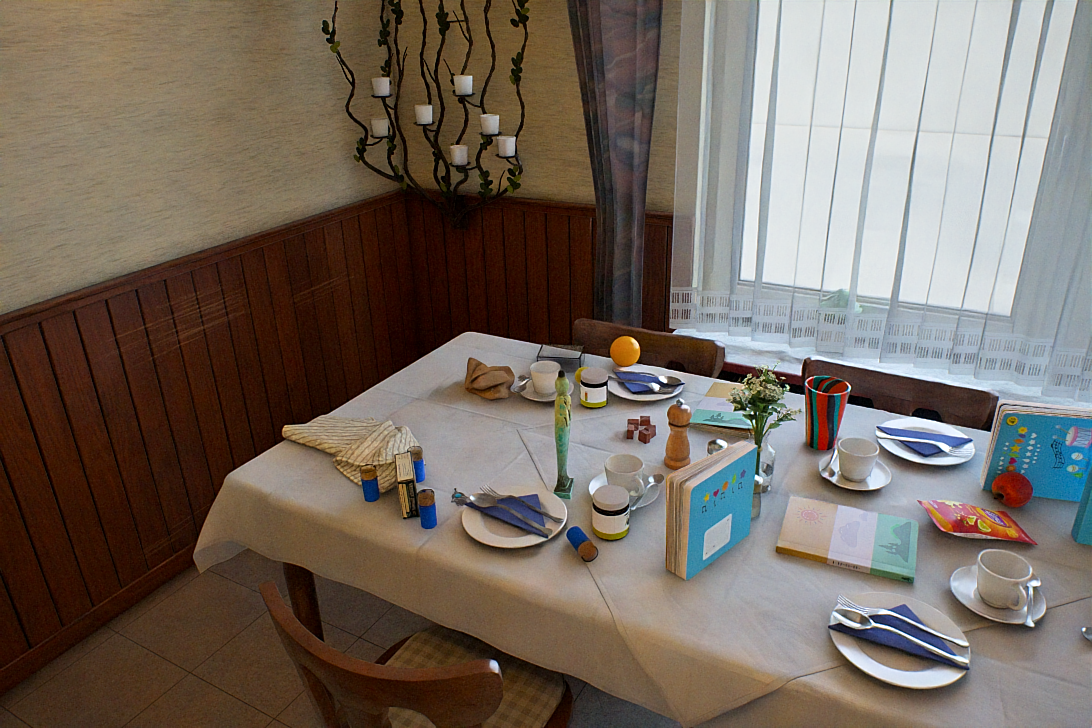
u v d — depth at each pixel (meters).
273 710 2.058
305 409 2.952
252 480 1.688
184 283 2.400
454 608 1.455
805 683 1.146
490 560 1.423
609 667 1.308
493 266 3.156
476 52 2.857
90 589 2.300
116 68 2.111
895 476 1.631
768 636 1.231
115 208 2.181
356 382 3.178
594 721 2.002
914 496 1.564
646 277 2.842
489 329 3.299
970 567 1.334
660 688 1.252
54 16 1.947
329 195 2.888
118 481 2.320
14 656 2.130
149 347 2.343
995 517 1.447
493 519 1.522
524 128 2.877
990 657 1.176
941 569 1.361
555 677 1.522
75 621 2.270
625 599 1.318
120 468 2.321
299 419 2.934
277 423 2.841
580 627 1.313
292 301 2.799
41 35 1.929
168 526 2.507
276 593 1.253
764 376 1.493
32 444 2.077
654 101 2.422
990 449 1.546
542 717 1.441
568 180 2.869
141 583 2.447
